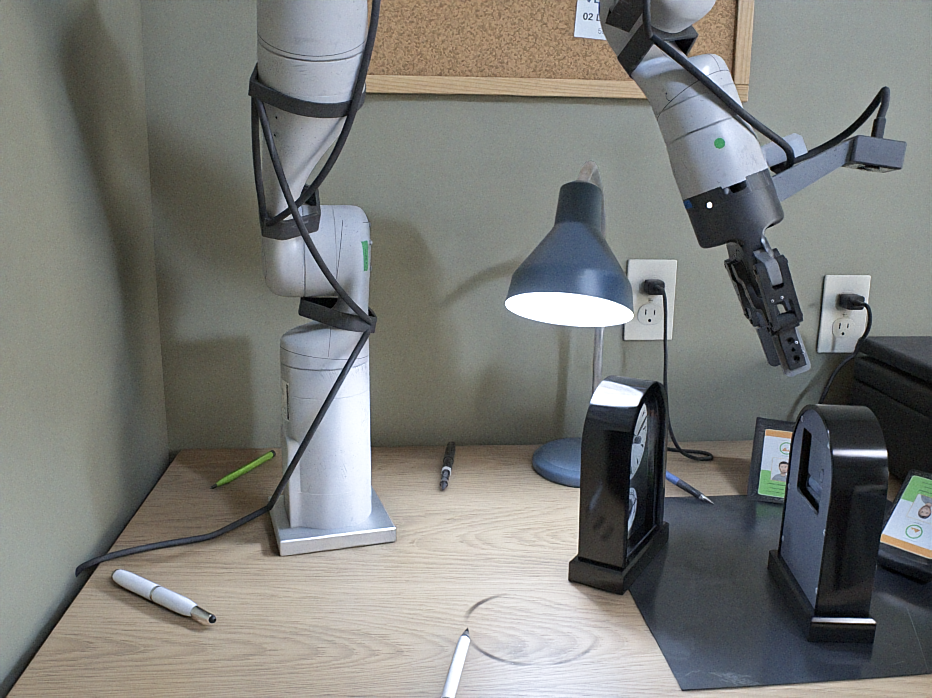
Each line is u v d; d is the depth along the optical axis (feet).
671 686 2.104
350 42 2.182
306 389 2.740
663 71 2.244
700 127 2.208
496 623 2.390
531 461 3.664
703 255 3.786
